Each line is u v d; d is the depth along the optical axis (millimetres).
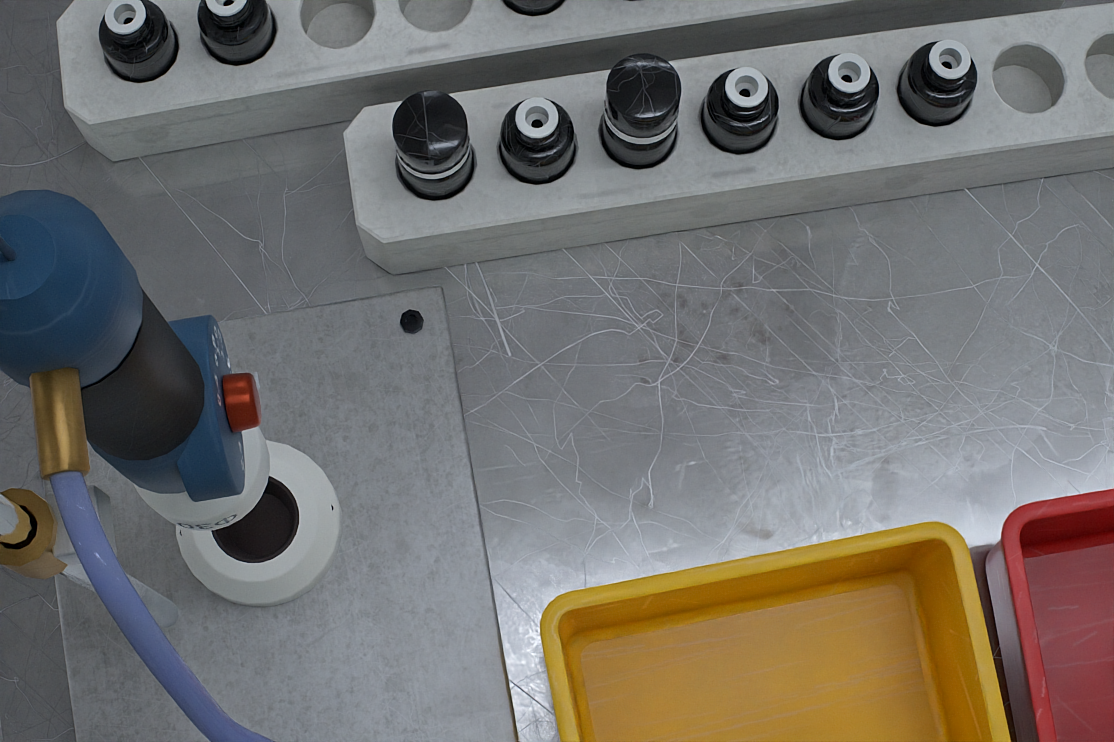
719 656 805
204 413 567
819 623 808
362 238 816
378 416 817
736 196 812
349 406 818
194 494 583
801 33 849
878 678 803
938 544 756
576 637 804
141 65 796
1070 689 802
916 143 806
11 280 427
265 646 796
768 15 823
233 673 793
